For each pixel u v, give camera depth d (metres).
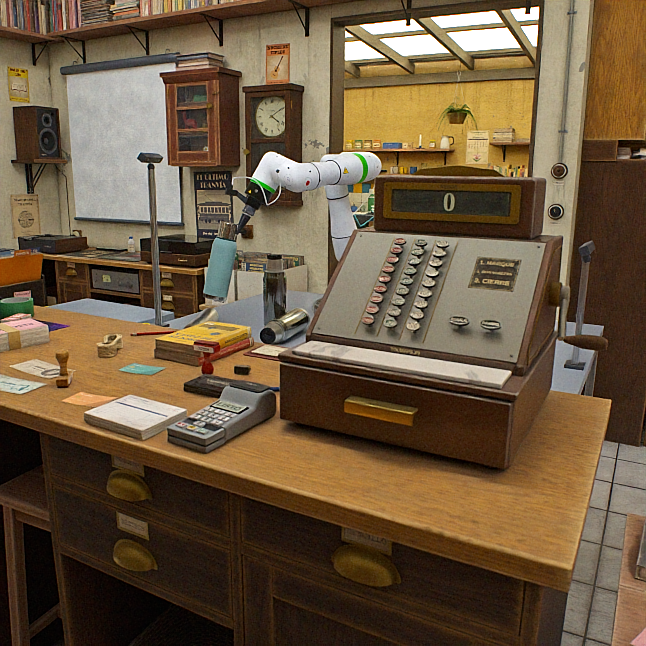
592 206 3.087
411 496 0.849
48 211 4.661
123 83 4.153
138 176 4.253
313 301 2.927
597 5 2.892
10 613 1.574
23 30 4.036
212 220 4.055
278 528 0.933
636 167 2.955
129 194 4.325
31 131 4.216
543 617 0.815
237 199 3.930
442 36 5.636
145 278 3.801
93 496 1.138
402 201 1.187
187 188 4.106
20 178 4.417
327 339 1.095
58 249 4.201
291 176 2.257
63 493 1.183
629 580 0.987
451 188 1.131
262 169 2.326
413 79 6.948
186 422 1.027
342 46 3.494
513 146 6.616
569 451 0.988
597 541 2.372
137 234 4.407
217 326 1.572
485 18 5.406
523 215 1.085
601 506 2.627
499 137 6.502
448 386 0.915
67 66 4.342
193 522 1.021
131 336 1.659
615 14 2.864
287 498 0.873
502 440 0.887
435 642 0.838
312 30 3.454
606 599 2.039
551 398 1.224
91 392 1.236
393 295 1.104
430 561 0.816
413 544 0.788
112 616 1.386
